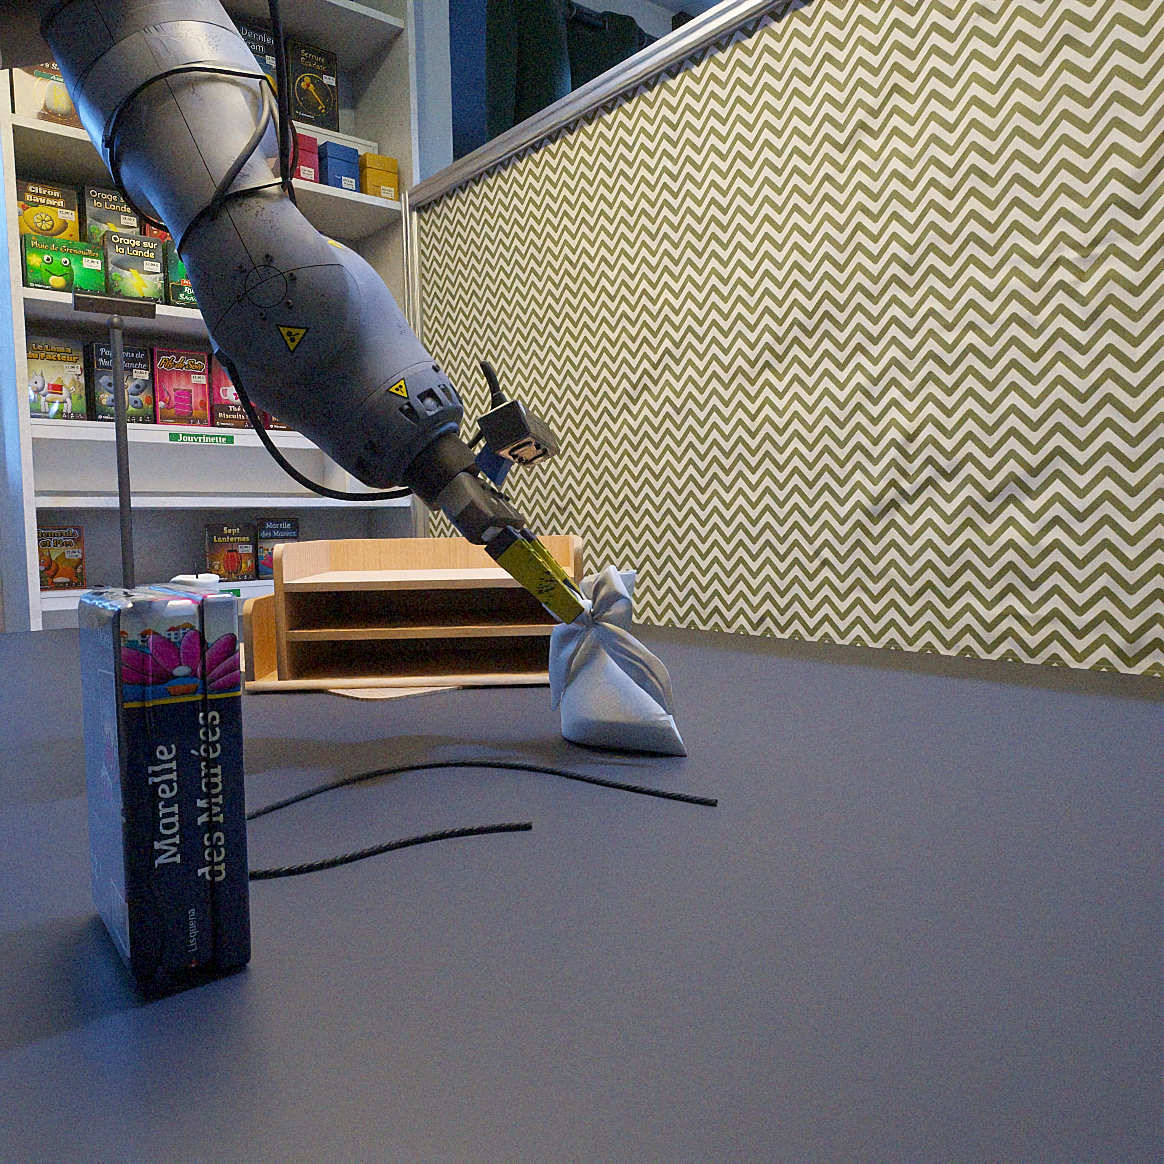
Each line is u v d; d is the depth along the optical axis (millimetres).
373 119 2211
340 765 634
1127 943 350
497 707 826
